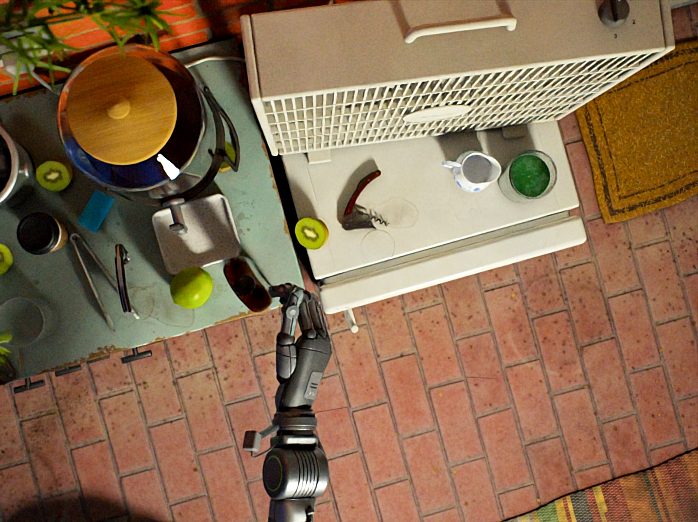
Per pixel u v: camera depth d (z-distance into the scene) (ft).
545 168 4.852
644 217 7.844
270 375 7.733
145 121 3.516
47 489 7.667
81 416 7.678
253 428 7.726
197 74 4.901
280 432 4.087
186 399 7.706
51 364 4.874
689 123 7.840
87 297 4.880
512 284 7.807
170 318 4.896
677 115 7.835
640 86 7.814
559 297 7.820
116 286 4.812
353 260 4.997
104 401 7.684
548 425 7.815
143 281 4.891
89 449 7.680
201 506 7.711
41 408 7.665
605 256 7.835
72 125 3.514
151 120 3.518
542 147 5.035
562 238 5.050
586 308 7.827
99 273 4.883
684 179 7.824
